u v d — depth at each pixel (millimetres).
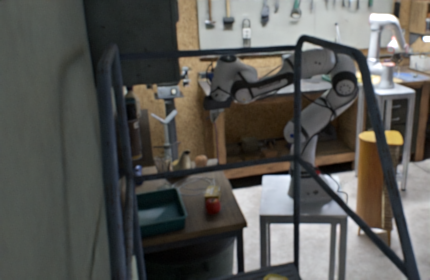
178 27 4029
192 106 4289
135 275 2349
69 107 885
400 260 929
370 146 2859
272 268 1615
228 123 4465
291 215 1781
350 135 4472
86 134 1082
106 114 799
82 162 977
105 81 818
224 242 1889
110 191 763
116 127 1851
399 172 3920
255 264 2847
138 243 1410
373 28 3670
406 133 3714
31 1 657
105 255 1206
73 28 1048
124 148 1307
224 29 4146
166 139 3098
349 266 2822
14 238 471
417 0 4781
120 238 749
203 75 1788
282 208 1831
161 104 4182
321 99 1741
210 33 4113
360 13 4567
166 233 1622
